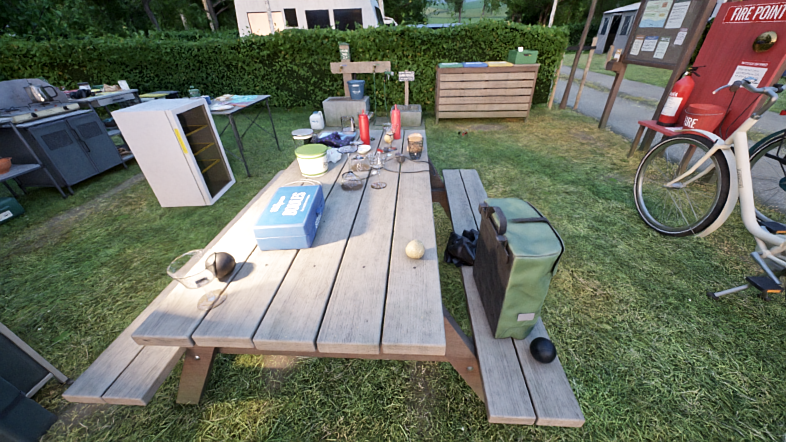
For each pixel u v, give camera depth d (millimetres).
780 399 1158
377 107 5337
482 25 4552
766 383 1206
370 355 1015
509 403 778
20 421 1051
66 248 2111
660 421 1105
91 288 1768
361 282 767
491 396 794
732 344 1361
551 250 754
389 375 1277
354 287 753
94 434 1118
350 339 625
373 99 5213
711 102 2652
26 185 2838
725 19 2536
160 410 1184
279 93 5247
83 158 2942
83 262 1969
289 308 700
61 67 5218
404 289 742
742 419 1100
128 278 1832
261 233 850
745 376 1236
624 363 1298
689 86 2710
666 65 3112
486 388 812
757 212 2137
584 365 1293
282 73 5068
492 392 803
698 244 1982
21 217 2532
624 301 1581
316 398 1204
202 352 981
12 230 2341
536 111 5130
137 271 1882
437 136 4147
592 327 1455
